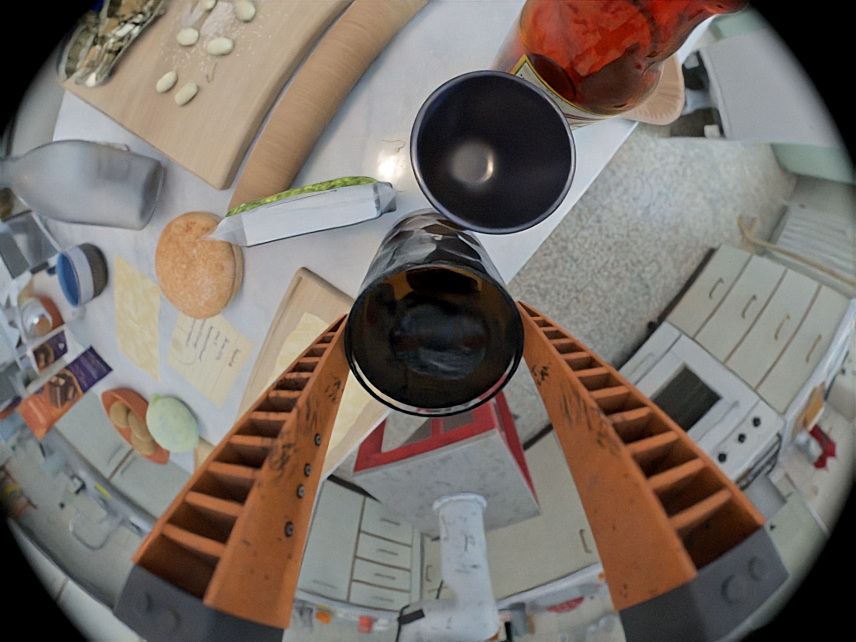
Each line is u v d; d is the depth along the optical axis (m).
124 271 0.232
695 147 0.760
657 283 1.075
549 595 0.794
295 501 0.053
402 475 0.515
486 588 0.363
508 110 0.135
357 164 0.199
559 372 0.073
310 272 0.235
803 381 0.347
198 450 0.376
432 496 0.552
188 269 0.193
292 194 0.119
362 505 1.573
